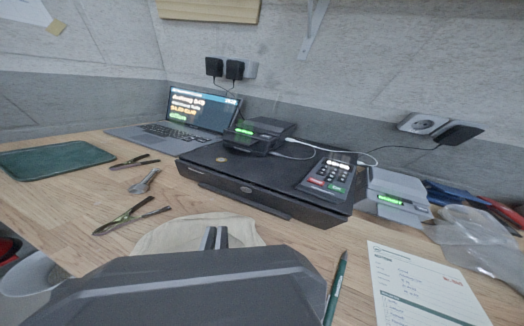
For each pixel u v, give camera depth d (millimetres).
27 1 325
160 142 505
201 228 248
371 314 196
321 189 258
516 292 244
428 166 488
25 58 366
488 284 249
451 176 483
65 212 262
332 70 405
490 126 366
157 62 579
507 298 234
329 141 561
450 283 243
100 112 543
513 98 321
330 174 301
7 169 323
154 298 59
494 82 315
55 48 388
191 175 350
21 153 378
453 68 323
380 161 540
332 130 526
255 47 436
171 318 52
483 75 314
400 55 339
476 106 350
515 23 261
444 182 505
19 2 319
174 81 639
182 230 242
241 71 440
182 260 79
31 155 377
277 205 292
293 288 67
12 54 351
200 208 307
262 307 57
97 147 434
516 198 457
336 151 474
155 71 595
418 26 301
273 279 71
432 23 293
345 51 369
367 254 267
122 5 428
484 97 335
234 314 54
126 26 459
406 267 256
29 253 665
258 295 62
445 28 291
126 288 62
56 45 387
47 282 680
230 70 435
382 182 359
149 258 80
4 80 363
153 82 613
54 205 271
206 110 594
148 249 218
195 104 601
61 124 487
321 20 342
